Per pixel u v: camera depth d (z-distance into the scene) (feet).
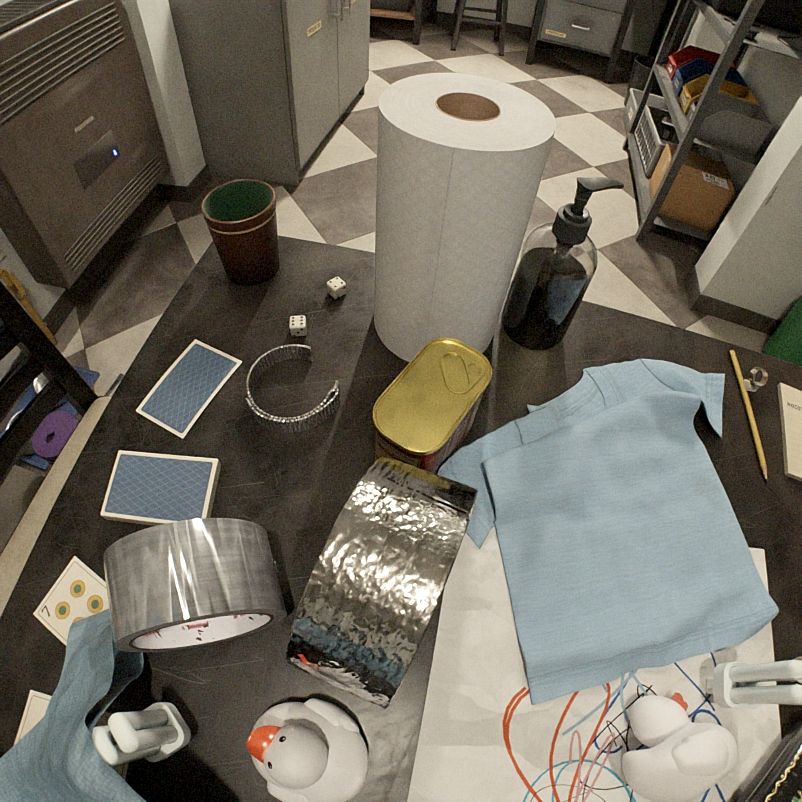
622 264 5.520
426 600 0.750
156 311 4.808
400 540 0.796
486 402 1.501
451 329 1.396
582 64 9.034
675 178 5.141
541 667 1.074
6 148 2.914
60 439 3.456
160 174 4.891
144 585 0.823
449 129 0.952
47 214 3.516
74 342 4.566
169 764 0.940
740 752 0.976
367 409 1.469
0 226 3.466
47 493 2.188
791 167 3.517
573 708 1.048
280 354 1.513
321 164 6.259
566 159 6.697
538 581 1.208
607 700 1.056
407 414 1.162
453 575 1.218
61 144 3.407
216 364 1.523
